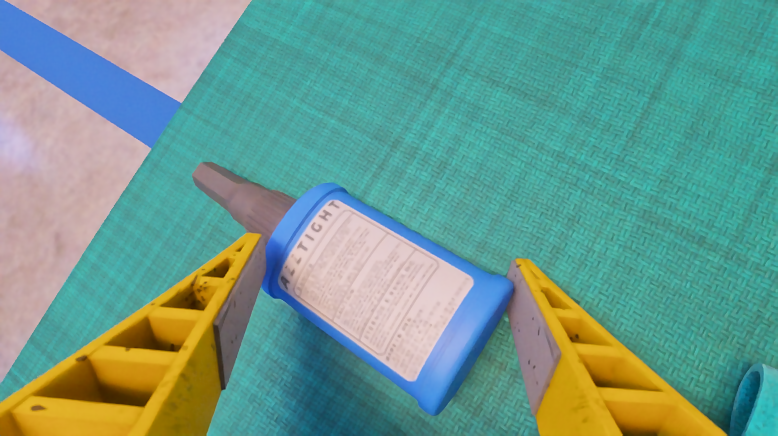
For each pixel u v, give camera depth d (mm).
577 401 83
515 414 128
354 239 125
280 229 131
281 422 141
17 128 193
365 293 119
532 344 104
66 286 168
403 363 112
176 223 164
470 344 106
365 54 163
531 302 108
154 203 168
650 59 142
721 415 118
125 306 161
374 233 125
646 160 136
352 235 125
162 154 172
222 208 161
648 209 133
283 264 129
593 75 145
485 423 129
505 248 139
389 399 136
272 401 143
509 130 146
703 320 124
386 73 160
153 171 171
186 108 174
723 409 118
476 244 141
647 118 138
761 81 134
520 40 152
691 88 138
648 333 126
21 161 188
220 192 149
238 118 168
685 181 132
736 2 140
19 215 182
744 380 115
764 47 136
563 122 143
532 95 147
